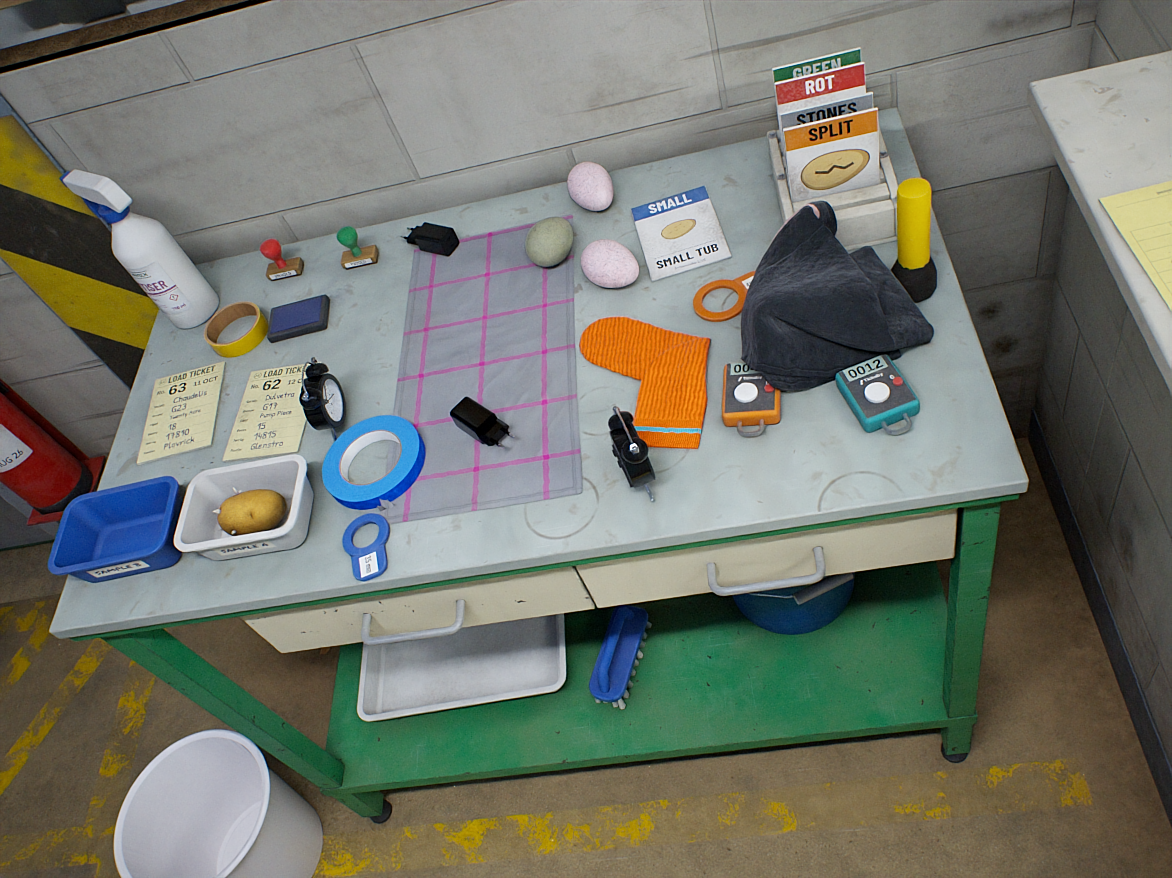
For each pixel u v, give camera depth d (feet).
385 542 3.667
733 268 4.066
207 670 4.497
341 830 6.072
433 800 6.036
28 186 4.704
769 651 5.358
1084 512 5.544
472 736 5.501
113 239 4.379
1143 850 4.956
